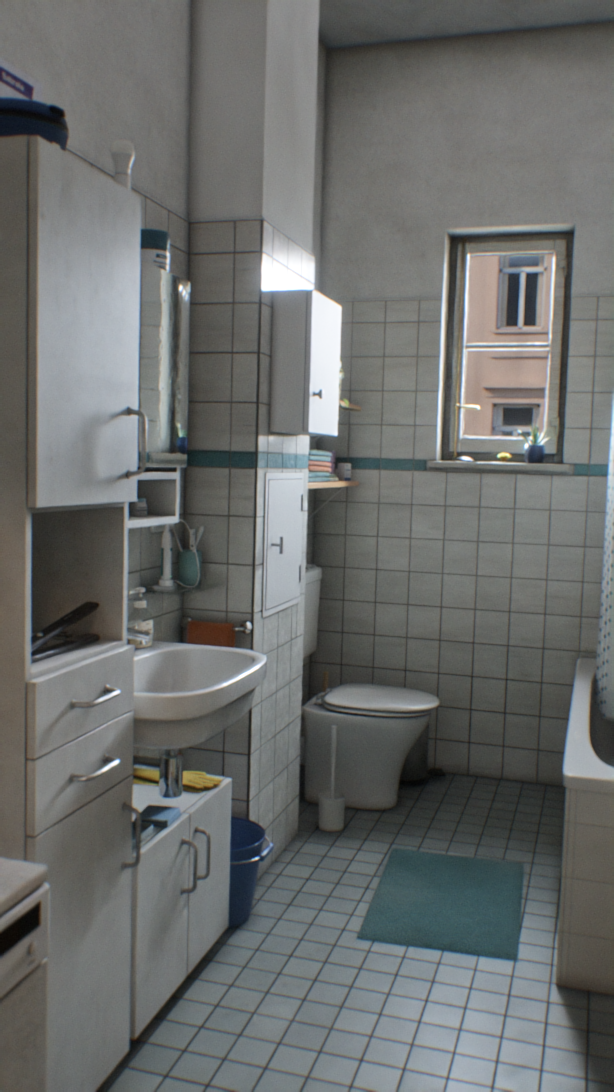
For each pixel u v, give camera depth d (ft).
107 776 6.450
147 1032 7.669
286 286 10.372
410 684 14.444
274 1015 7.956
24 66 7.022
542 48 13.280
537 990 8.452
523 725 14.012
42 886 4.065
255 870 9.498
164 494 8.875
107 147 8.221
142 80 8.757
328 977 8.567
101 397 6.109
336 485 13.033
